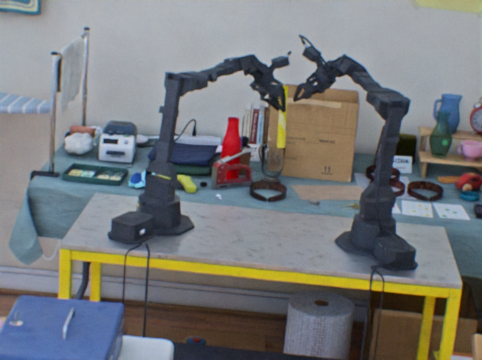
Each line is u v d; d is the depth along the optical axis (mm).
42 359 2108
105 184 3540
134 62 4155
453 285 2861
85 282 3735
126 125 3852
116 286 4414
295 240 3083
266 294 4393
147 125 4225
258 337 4166
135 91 4188
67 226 3522
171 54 4138
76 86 3838
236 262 2889
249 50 4117
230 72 3207
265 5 4064
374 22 4060
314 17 4067
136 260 2911
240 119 4197
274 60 3359
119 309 2356
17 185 4327
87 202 3492
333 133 3749
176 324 4276
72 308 2281
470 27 4045
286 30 4087
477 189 3838
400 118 2940
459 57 4080
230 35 4104
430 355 3751
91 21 4118
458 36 4058
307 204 3513
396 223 3303
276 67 3353
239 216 3249
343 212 3465
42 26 4134
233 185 3619
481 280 4336
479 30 4047
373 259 2971
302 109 3729
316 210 3467
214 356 3321
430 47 4075
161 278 4410
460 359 3473
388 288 2879
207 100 4183
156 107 4202
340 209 3489
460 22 4042
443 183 3877
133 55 4147
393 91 3013
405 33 4065
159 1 4081
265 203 3488
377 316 3726
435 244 3145
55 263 4416
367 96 2985
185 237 3035
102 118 4227
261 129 4016
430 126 4164
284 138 3421
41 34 4143
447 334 2903
